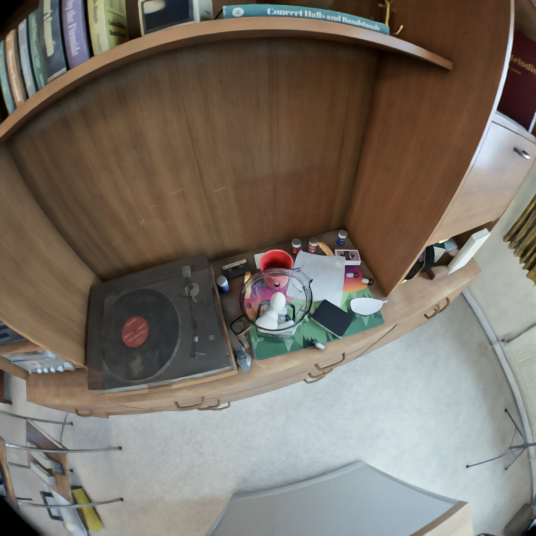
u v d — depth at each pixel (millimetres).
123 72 278
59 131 290
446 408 1021
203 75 360
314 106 498
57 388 472
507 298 1094
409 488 402
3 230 232
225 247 805
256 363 618
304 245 887
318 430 1041
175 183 546
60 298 433
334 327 663
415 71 330
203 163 533
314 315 688
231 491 791
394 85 410
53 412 850
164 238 673
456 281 775
